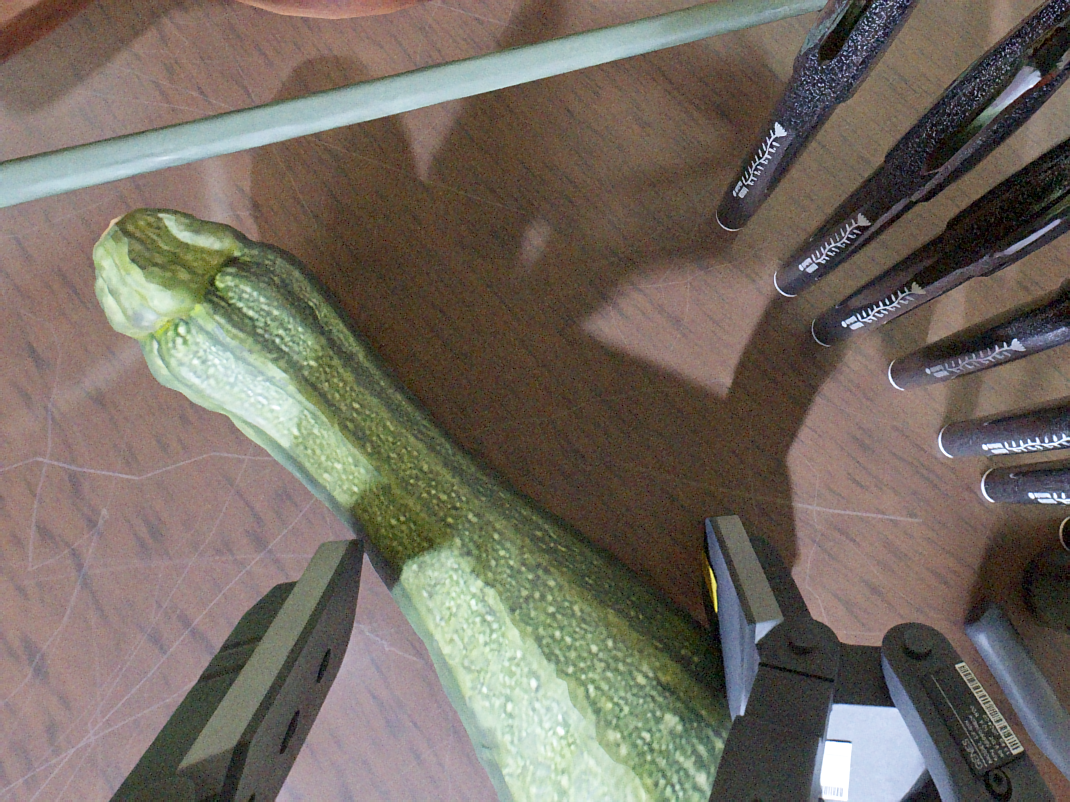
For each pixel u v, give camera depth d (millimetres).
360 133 177
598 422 157
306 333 124
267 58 179
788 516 156
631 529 144
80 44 162
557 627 106
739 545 124
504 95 199
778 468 163
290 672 87
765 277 193
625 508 147
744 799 70
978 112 101
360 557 112
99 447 123
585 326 170
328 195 165
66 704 108
